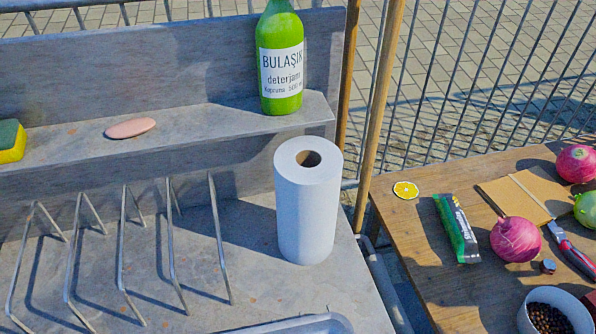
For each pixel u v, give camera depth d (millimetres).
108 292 710
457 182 1010
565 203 956
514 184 994
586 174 961
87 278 727
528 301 776
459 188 995
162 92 640
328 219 679
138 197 786
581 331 725
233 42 614
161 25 569
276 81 605
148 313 686
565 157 982
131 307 615
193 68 626
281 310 698
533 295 765
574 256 842
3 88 565
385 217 925
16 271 586
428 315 774
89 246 774
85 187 732
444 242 881
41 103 596
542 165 1064
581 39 1652
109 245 778
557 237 880
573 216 939
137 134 602
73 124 627
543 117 2545
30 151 582
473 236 836
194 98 665
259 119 649
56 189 716
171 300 704
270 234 809
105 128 622
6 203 707
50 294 703
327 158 634
